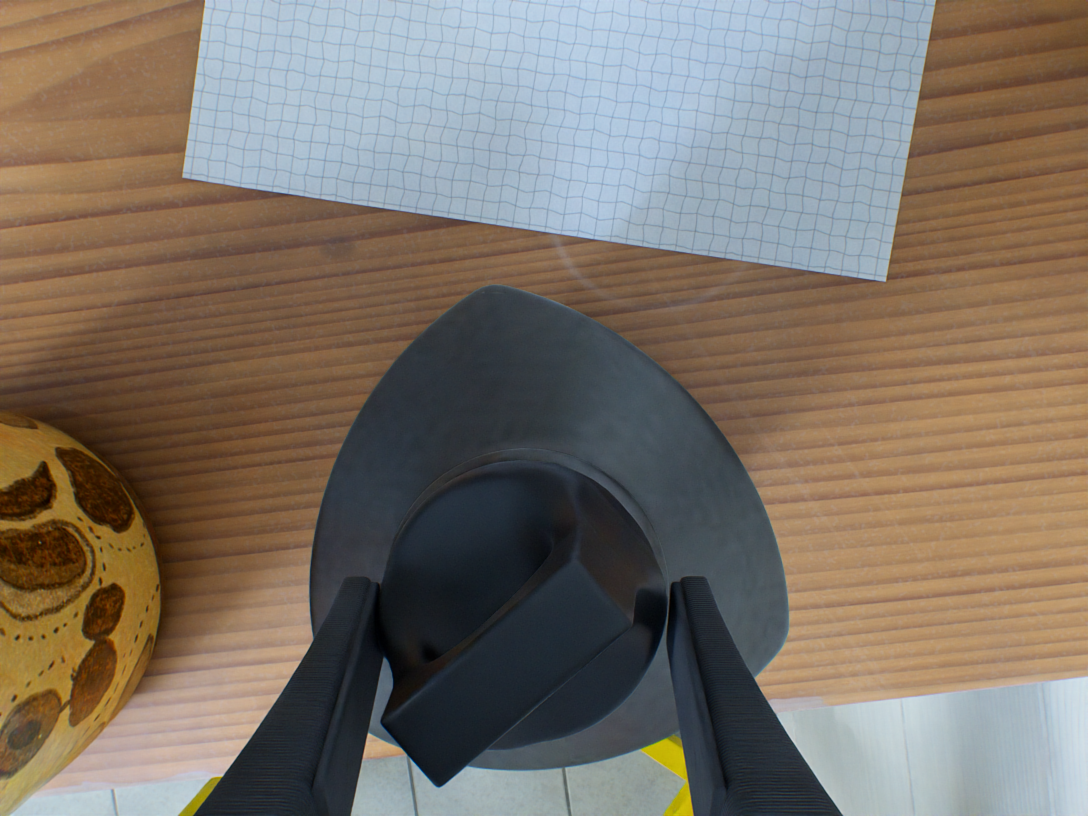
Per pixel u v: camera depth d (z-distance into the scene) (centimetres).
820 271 27.7
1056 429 27.8
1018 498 27.9
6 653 19.9
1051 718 38.8
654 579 10.7
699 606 11.1
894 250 27.6
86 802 124.7
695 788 9.7
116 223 28.6
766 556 14.2
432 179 28.0
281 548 29.0
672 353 28.1
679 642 10.9
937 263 27.6
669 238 27.8
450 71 27.8
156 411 28.9
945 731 52.0
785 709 28.7
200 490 29.0
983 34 27.1
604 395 13.7
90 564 23.8
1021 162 27.3
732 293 27.9
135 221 28.6
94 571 23.9
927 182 27.5
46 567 22.0
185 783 124.0
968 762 49.0
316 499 28.9
